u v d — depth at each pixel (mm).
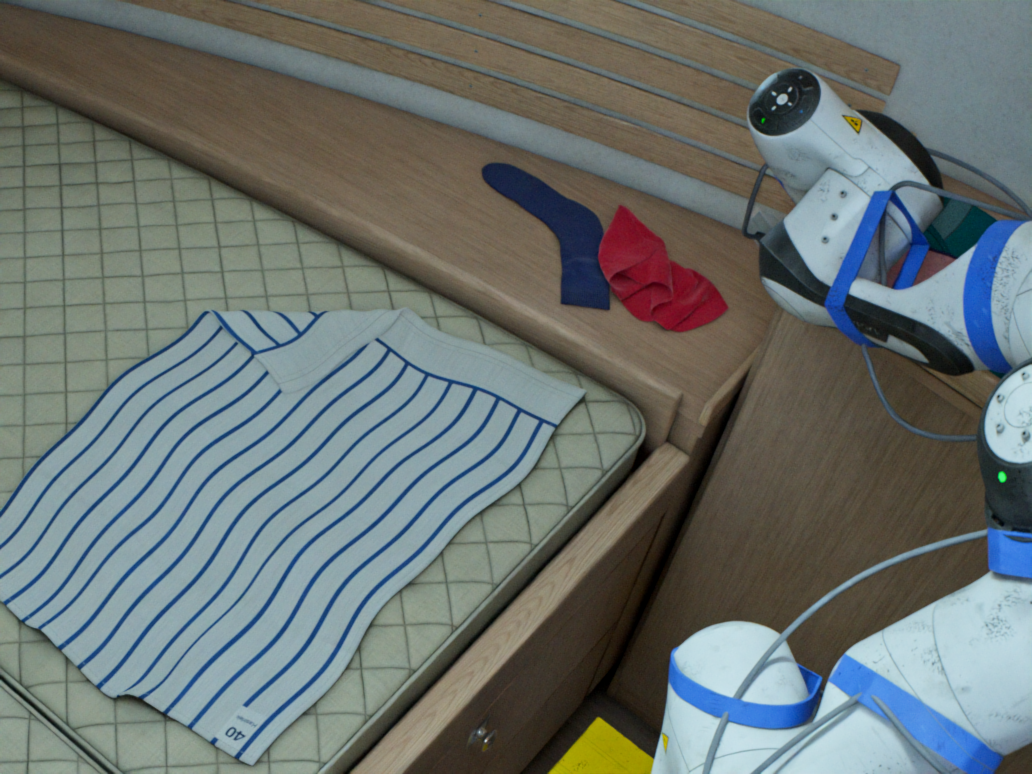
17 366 1485
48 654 1305
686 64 1440
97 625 1313
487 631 1380
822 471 1425
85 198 1618
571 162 1651
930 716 749
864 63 1303
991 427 695
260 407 1439
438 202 1617
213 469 1400
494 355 1469
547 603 1394
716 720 897
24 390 1468
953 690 736
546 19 1479
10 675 1311
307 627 1307
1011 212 825
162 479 1396
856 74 1321
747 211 1089
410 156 1661
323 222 1587
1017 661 703
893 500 1373
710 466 1578
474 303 1522
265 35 1703
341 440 1416
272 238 1575
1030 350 758
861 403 1316
